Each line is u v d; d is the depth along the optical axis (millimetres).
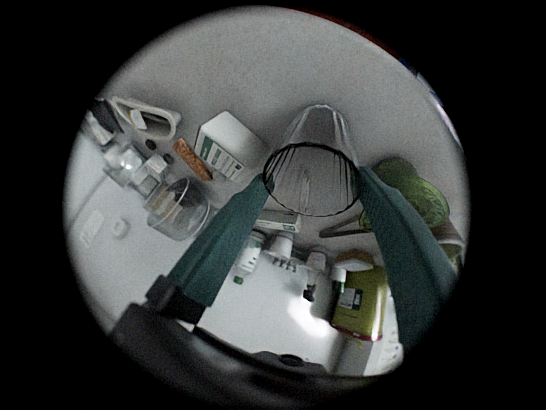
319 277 553
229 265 55
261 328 410
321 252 413
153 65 87
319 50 61
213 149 137
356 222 240
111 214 429
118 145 329
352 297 405
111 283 312
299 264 523
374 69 55
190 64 91
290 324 436
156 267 415
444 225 89
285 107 119
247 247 464
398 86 54
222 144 129
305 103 108
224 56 82
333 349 397
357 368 269
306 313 468
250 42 67
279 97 111
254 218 79
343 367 322
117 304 285
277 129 146
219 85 113
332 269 477
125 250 395
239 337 377
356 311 352
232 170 159
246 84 107
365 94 76
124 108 136
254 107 129
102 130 223
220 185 320
